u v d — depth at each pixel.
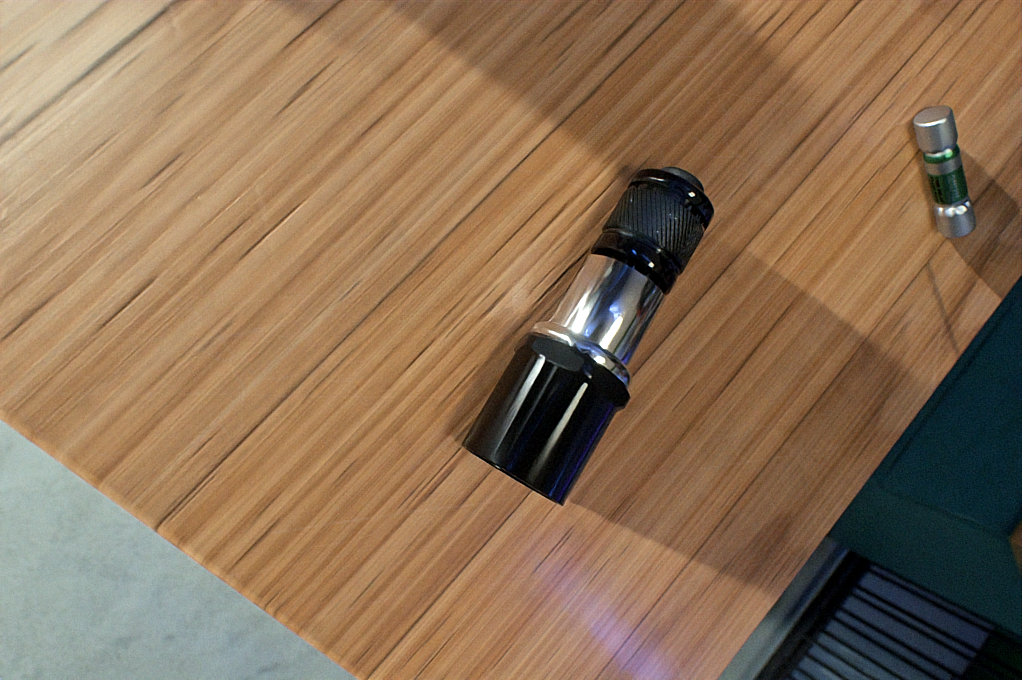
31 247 0.164
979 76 0.324
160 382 0.184
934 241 0.335
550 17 0.215
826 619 2.015
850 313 0.316
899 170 0.311
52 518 1.070
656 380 0.268
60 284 0.168
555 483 0.208
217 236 0.183
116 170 0.169
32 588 1.078
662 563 0.291
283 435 0.202
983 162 0.340
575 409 0.209
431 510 0.232
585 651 0.280
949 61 0.312
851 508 1.723
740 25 0.251
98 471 0.181
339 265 0.200
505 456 0.206
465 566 0.243
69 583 1.101
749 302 0.283
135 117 0.168
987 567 1.484
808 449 0.322
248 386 0.195
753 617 0.329
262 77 0.180
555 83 0.220
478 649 0.254
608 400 0.214
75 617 1.116
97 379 0.176
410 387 0.219
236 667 1.265
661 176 0.224
